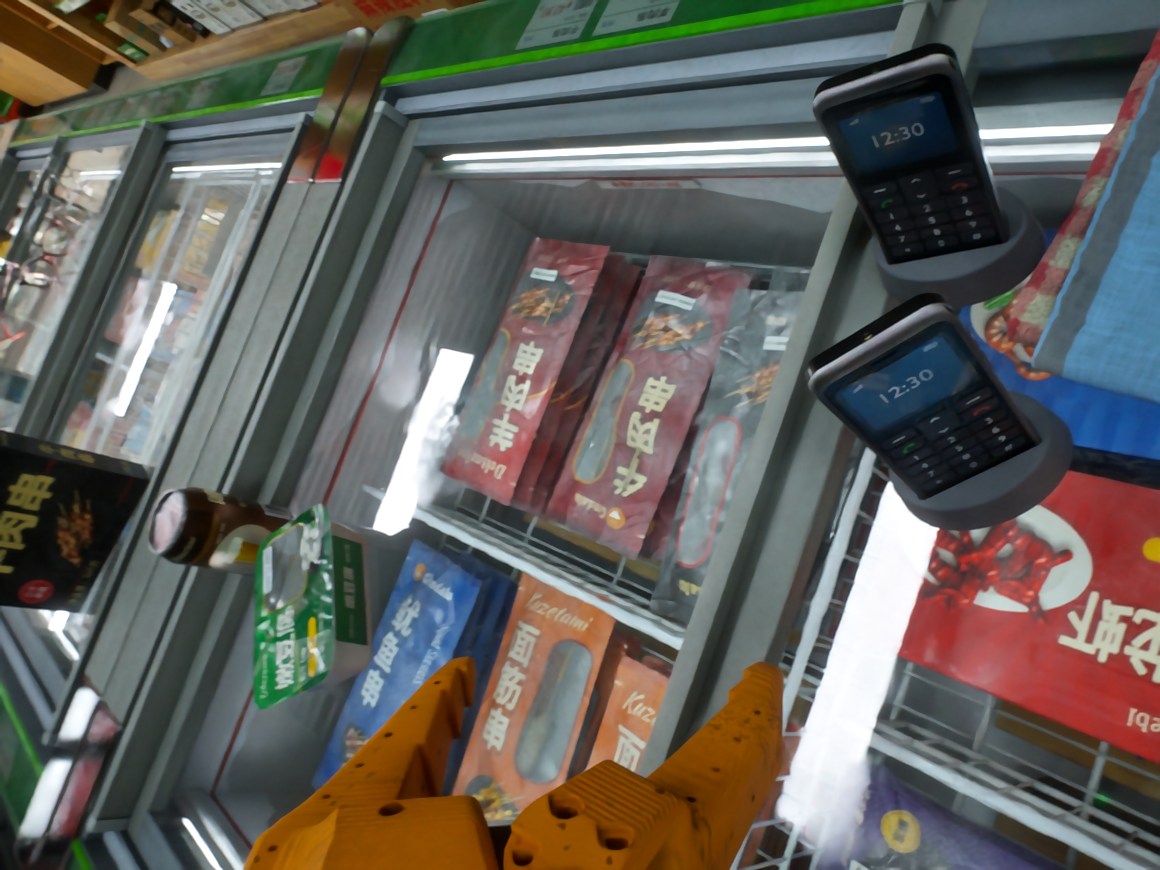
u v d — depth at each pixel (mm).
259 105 1035
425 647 819
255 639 643
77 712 843
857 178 338
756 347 689
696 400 749
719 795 141
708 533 662
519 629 780
